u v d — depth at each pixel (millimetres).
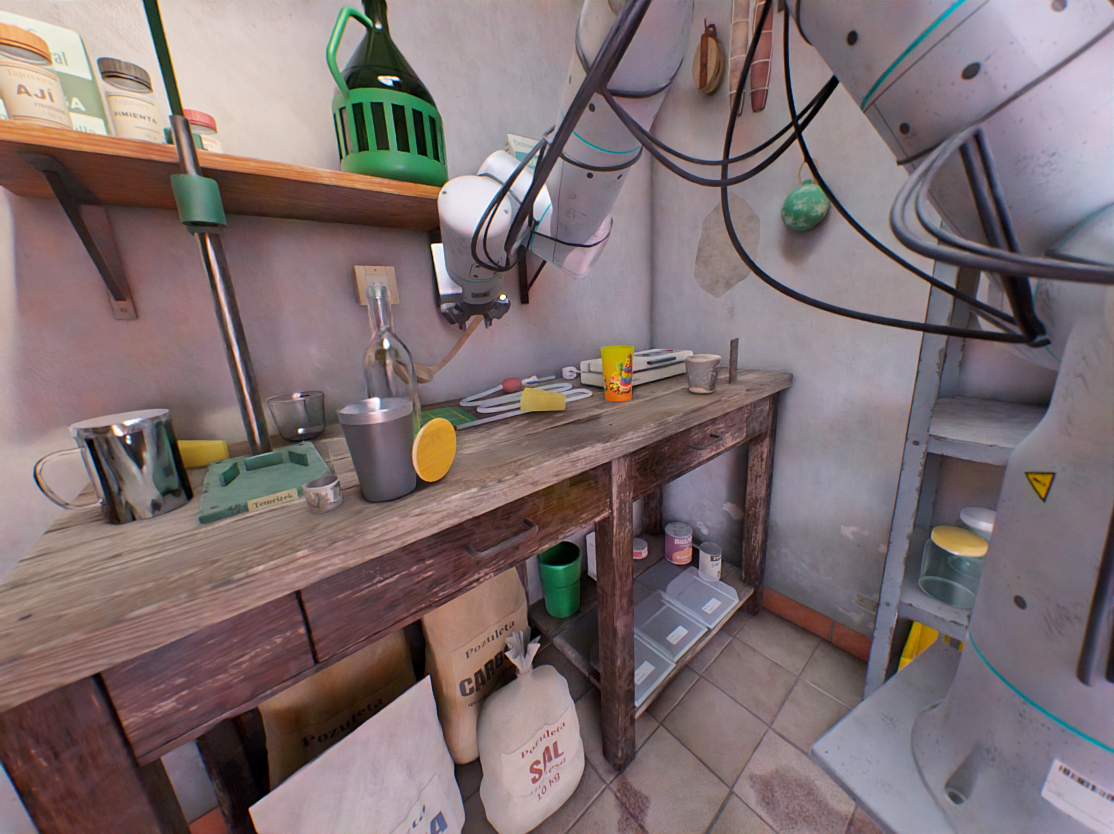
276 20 703
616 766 916
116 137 438
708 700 1079
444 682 891
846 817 821
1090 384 200
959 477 934
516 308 1124
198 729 379
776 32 1041
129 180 514
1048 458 222
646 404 887
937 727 308
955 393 912
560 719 819
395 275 899
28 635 294
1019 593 240
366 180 604
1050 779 231
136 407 661
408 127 666
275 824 545
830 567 1199
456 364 1029
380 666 784
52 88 430
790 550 1285
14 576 367
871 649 805
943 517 971
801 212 987
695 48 1208
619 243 1357
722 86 1170
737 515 1408
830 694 1078
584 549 1475
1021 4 209
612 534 764
